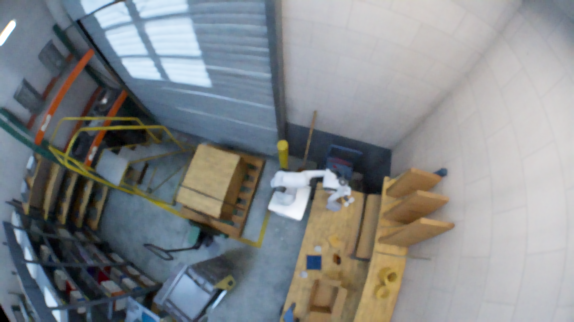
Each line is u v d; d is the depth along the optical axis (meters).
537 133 0.372
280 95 1.601
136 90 2.183
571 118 0.179
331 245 1.741
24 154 0.858
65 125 1.682
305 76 1.457
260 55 1.294
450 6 0.607
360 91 1.436
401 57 1.034
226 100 1.922
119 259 2.034
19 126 0.695
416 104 1.347
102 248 2.106
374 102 1.497
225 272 1.947
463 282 0.574
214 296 1.765
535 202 0.336
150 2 0.911
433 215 1.047
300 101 1.770
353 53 1.137
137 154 1.938
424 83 1.139
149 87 2.020
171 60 1.507
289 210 2.092
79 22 0.938
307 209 2.764
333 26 0.997
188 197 2.143
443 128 1.159
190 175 2.255
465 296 0.514
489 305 0.353
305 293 1.591
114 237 2.332
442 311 0.597
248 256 2.461
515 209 0.437
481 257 0.538
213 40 1.225
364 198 1.841
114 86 2.375
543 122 0.337
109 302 1.047
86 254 1.471
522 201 0.409
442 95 1.160
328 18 0.955
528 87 0.415
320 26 1.020
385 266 1.137
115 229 2.395
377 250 1.186
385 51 1.040
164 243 2.426
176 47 1.337
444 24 0.714
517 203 0.434
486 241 0.548
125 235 2.383
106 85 2.405
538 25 0.255
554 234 0.196
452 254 0.744
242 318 2.064
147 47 1.363
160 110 2.589
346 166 2.258
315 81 1.480
